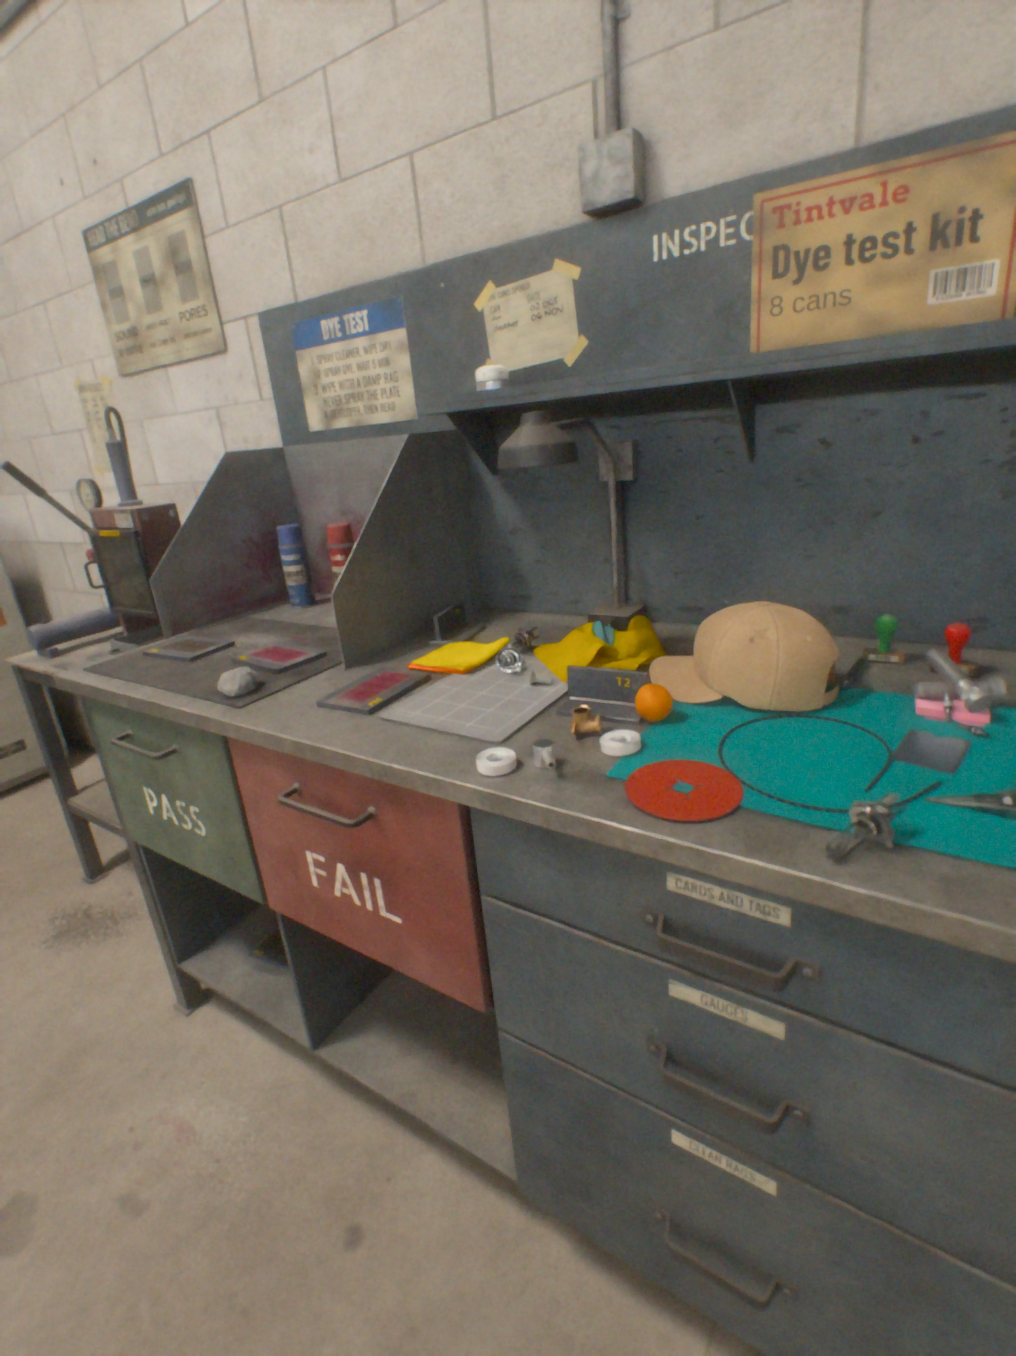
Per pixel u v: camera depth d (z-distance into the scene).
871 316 0.845
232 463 1.621
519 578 1.462
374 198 1.389
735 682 0.874
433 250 1.352
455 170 1.273
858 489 1.051
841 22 0.907
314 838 1.024
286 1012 1.406
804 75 0.947
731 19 0.972
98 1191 1.238
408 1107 1.182
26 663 1.878
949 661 0.828
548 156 1.172
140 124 1.691
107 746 1.347
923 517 1.015
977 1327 0.643
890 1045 0.605
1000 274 0.774
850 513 1.067
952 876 0.554
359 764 0.871
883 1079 0.613
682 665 0.977
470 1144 1.110
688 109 1.036
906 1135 0.619
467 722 0.925
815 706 0.858
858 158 0.923
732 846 0.618
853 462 1.043
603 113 1.103
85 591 2.679
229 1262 1.110
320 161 1.433
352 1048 1.307
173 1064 1.484
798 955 0.621
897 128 0.911
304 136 1.435
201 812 1.209
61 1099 1.426
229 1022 1.580
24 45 1.839
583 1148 0.898
